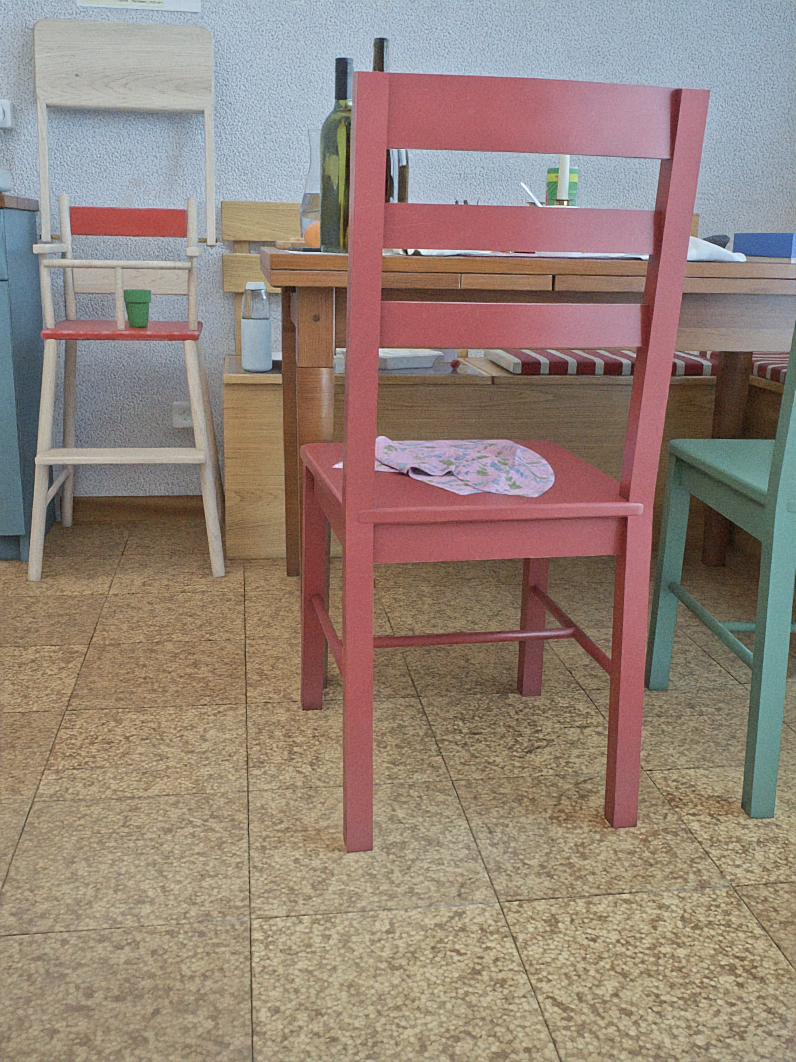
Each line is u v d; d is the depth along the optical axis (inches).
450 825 57.32
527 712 71.27
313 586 68.33
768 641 56.75
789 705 73.30
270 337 99.10
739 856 55.04
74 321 102.97
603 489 56.43
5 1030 41.93
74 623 85.53
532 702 72.83
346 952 46.97
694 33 111.24
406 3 106.51
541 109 45.76
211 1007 43.45
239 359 108.87
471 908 50.29
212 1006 43.50
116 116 105.51
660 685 75.17
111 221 103.03
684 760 65.14
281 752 64.99
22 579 95.95
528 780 62.30
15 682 74.12
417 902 50.62
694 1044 42.04
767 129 115.02
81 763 63.09
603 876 53.03
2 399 95.80
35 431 104.77
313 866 53.31
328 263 64.48
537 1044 41.88
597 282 67.13
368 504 51.26
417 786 61.32
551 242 48.04
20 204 97.47
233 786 60.86
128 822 56.90
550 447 67.58
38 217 107.00
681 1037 42.39
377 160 45.50
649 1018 43.39
